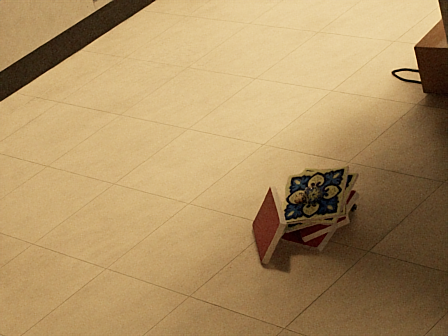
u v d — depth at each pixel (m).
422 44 3.511
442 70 3.501
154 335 2.973
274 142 3.594
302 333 2.826
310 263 3.045
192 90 4.024
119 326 3.043
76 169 3.787
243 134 3.685
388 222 3.101
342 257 3.030
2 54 4.309
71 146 3.925
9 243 3.524
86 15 4.523
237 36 4.280
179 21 4.528
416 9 4.074
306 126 3.622
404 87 3.657
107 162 3.770
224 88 3.974
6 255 3.473
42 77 4.441
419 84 3.648
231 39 4.273
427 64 3.518
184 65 4.201
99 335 3.034
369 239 3.062
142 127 3.901
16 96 4.363
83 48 4.561
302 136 3.579
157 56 4.322
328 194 3.096
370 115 3.574
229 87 3.970
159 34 4.478
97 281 3.237
